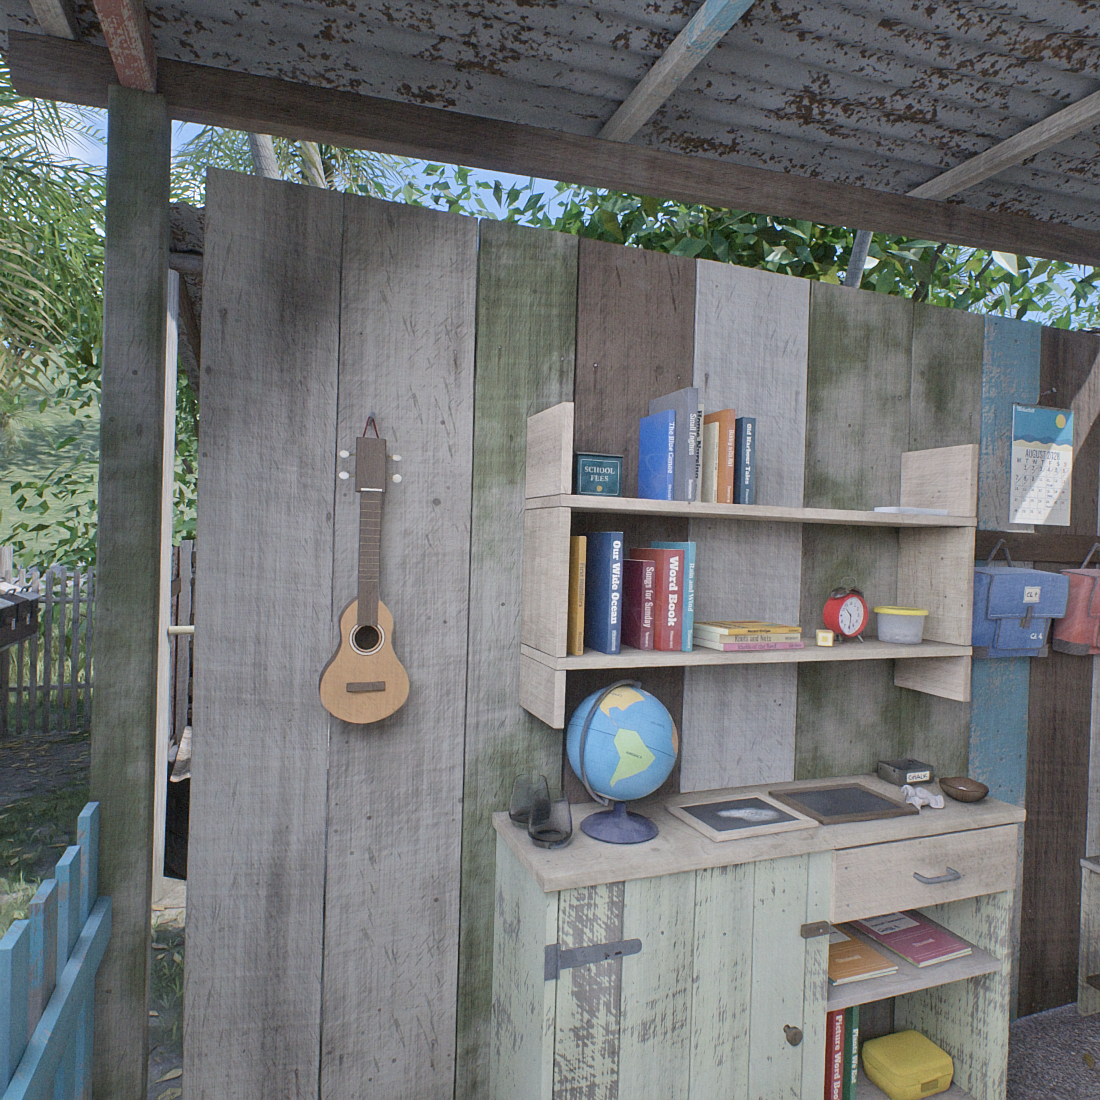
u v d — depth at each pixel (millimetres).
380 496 1447
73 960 1099
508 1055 1495
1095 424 2276
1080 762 2279
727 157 1855
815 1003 1533
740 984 1466
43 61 1271
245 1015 1437
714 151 1833
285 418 1443
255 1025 1444
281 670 1449
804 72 1528
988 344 2110
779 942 1498
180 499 8603
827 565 1920
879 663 1988
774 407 1851
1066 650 2154
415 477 1535
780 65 1504
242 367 1414
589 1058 1351
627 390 1706
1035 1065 2048
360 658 1444
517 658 1622
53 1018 967
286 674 1453
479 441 1583
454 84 1528
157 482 1340
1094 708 2298
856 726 1964
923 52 1454
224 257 1399
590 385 1673
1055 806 2243
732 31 1386
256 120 1393
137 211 1305
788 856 1502
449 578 1564
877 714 1989
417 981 1556
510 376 1605
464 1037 1595
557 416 1444
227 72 1374
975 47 1461
